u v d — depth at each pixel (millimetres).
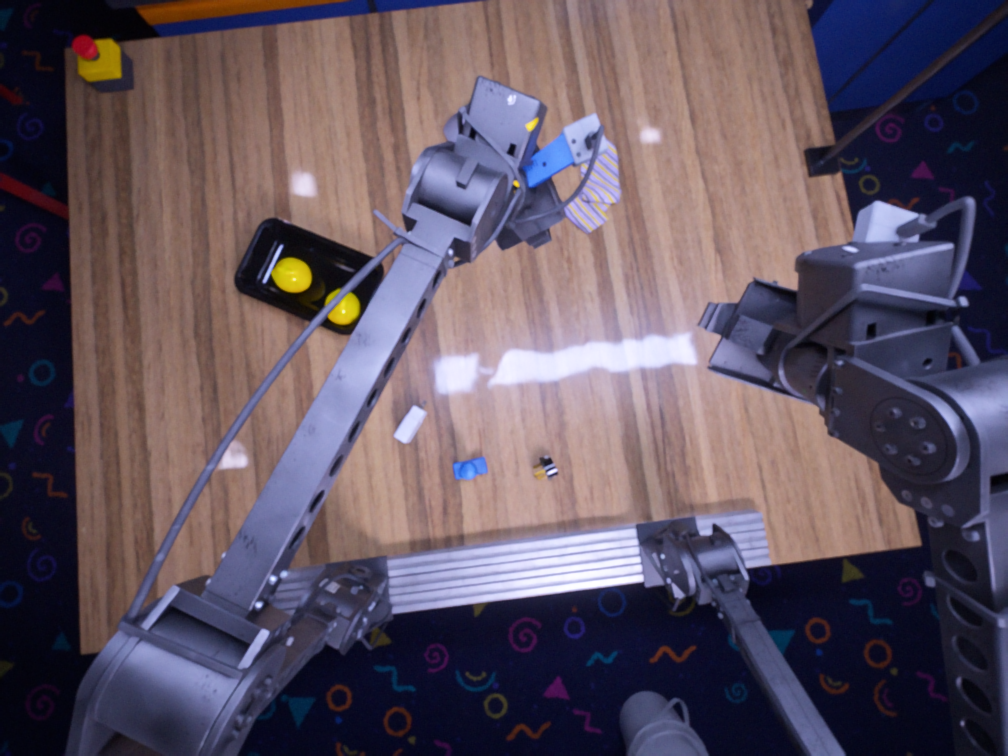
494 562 793
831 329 278
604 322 868
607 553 795
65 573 1682
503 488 836
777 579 1676
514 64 925
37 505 1708
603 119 912
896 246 269
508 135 385
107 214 893
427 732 1623
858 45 1412
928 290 259
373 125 911
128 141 908
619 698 1634
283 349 864
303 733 1623
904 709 1628
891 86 1635
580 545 797
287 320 870
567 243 885
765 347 364
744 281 876
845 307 264
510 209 403
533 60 925
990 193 1830
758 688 1636
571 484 837
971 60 1553
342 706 1632
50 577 1681
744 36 930
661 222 889
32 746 1620
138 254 884
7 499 1710
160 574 821
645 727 1438
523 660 1648
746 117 912
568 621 1661
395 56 927
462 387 856
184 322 870
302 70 924
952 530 244
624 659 1647
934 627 1657
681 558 615
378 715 1629
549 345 864
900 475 244
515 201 404
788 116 912
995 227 1815
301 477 294
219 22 1064
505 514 831
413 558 794
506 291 875
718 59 925
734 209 892
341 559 824
